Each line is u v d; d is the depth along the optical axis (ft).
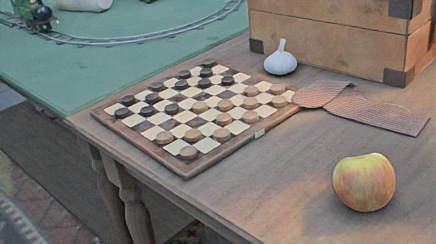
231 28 4.020
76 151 5.845
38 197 6.137
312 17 2.825
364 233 1.704
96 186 5.155
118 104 2.767
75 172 5.441
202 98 2.710
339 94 2.605
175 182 2.103
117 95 2.965
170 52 3.690
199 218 2.401
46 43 4.240
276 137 2.330
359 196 1.696
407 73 2.568
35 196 6.164
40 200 6.076
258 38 3.233
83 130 2.632
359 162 1.725
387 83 2.662
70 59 3.810
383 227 1.719
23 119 6.784
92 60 3.733
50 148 5.981
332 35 2.783
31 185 6.394
